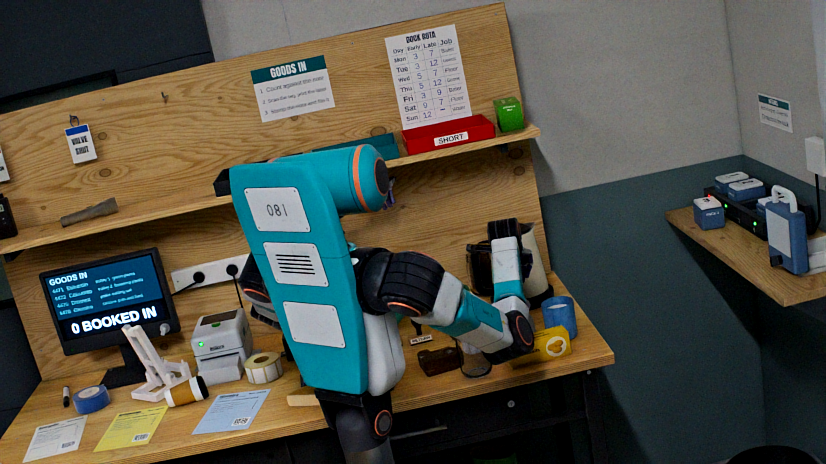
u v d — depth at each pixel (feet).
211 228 8.713
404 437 7.187
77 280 8.360
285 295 5.874
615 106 9.222
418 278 5.398
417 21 8.358
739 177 9.023
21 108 8.679
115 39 8.372
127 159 8.457
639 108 9.249
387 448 6.171
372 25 8.788
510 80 8.584
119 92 8.280
